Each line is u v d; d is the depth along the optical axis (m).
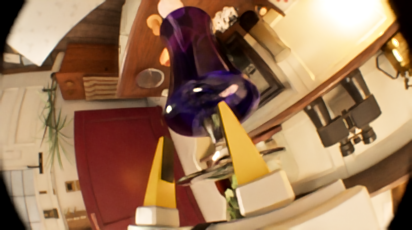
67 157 0.683
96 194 0.567
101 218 0.502
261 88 0.463
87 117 0.745
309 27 0.318
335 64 0.277
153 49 0.405
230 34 0.472
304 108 0.290
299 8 0.324
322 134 0.256
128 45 0.351
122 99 1.316
